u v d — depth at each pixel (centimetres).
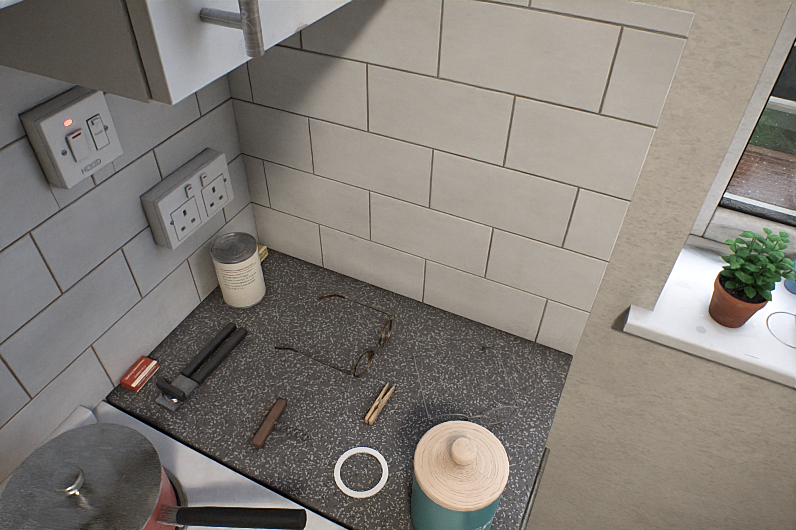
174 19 33.4
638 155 64.4
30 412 69.6
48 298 67.3
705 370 80.0
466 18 63.3
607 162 66.6
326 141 84.2
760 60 53.2
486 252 83.9
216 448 76.4
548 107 65.6
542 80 63.9
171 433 78.1
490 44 64.0
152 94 35.7
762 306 71.3
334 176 88.0
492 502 58.8
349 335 91.9
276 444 77.1
